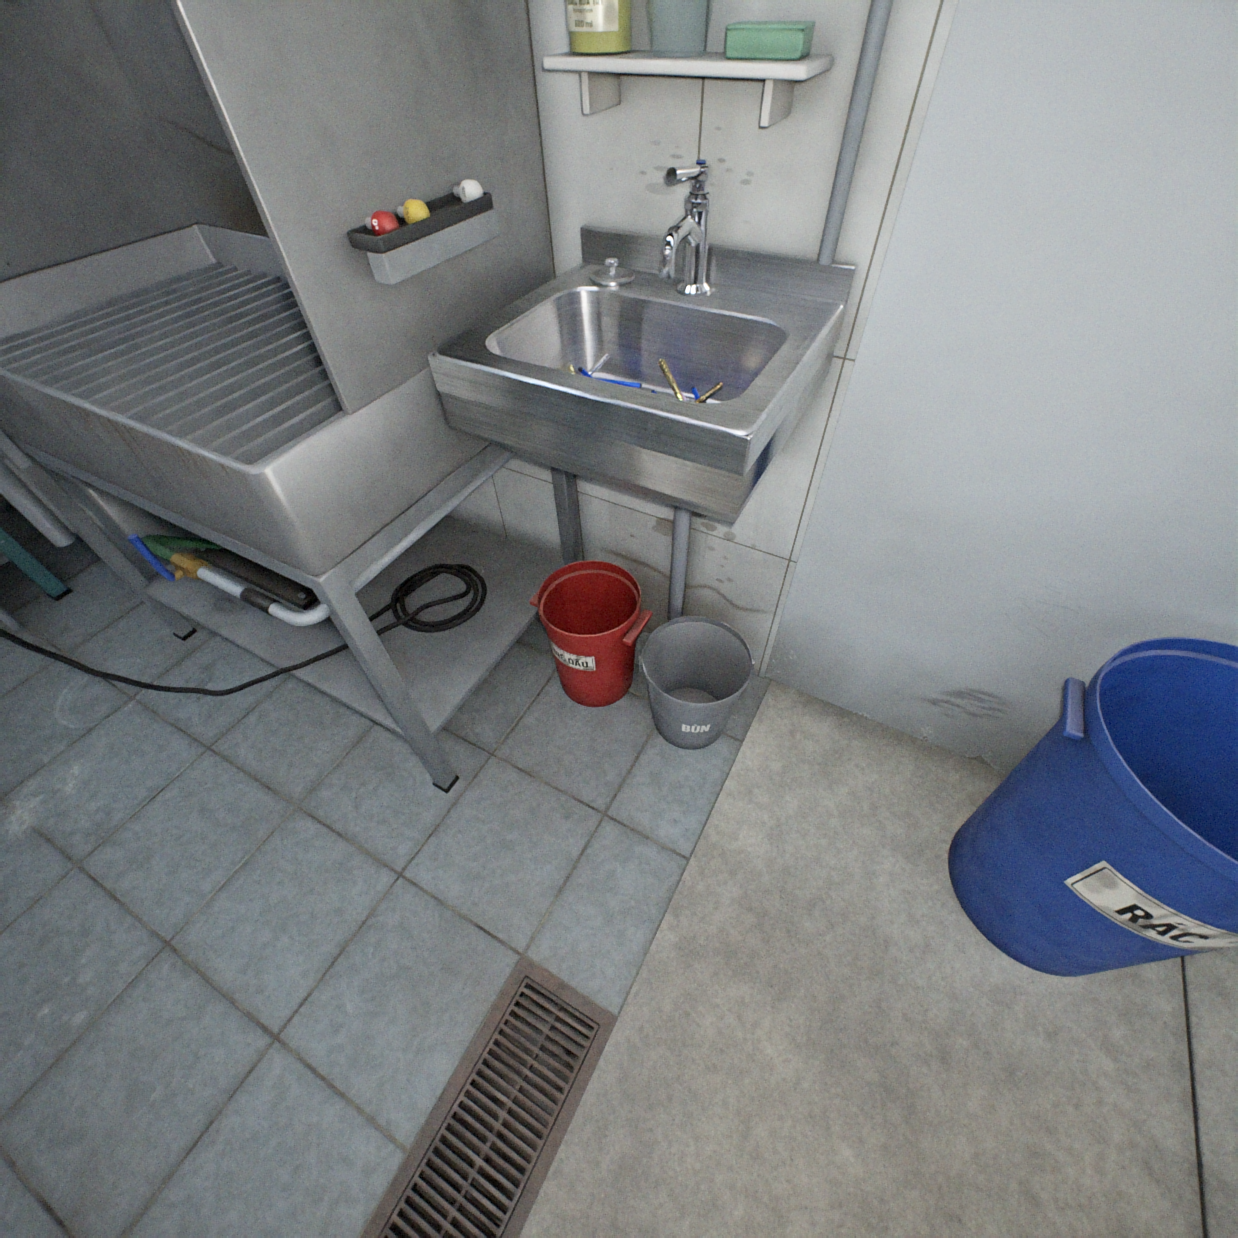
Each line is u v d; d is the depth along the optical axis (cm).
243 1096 90.9
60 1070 93.5
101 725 136.8
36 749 132.8
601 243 86.6
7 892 112.0
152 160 115.9
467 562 144.6
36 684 145.2
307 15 51.4
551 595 127.7
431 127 65.9
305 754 130.7
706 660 132.4
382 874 113.0
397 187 64.8
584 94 68.6
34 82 98.8
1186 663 81.7
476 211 69.7
